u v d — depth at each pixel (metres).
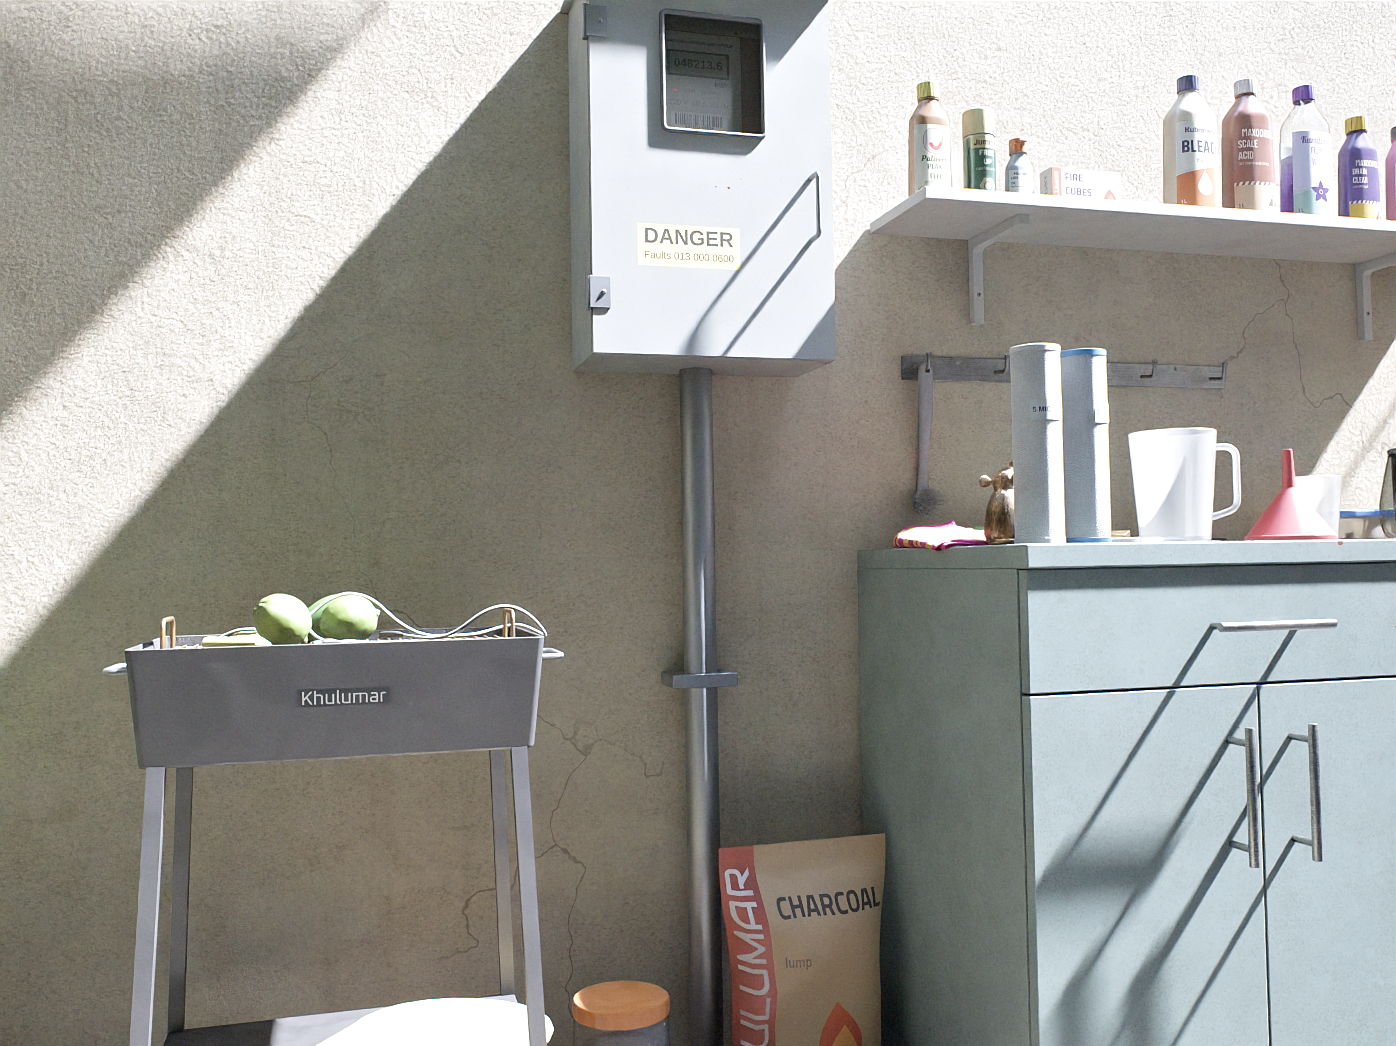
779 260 1.751
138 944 1.278
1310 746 1.498
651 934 1.827
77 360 1.646
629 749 1.830
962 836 1.598
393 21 1.778
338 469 1.732
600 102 1.689
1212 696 1.509
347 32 1.760
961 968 1.603
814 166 1.772
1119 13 2.116
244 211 1.712
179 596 1.669
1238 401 2.151
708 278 1.721
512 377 1.804
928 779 1.692
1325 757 1.551
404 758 1.741
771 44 1.761
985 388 2.016
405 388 1.762
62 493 1.634
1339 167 2.133
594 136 1.684
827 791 1.913
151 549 1.661
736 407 1.897
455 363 1.783
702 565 1.800
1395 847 1.575
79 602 1.635
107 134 1.667
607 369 1.817
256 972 1.676
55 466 1.633
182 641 1.562
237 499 1.694
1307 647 1.550
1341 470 2.205
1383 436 2.234
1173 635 1.497
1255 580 1.533
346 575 1.729
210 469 1.686
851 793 1.923
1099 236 2.008
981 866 1.550
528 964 1.382
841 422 1.944
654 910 1.830
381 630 1.630
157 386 1.672
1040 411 1.499
